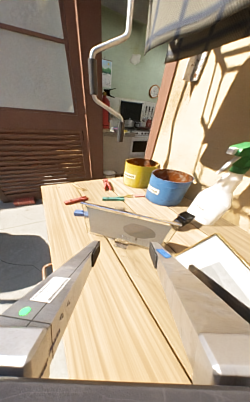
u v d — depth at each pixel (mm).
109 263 269
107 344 174
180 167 521
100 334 181
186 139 466
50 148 1299
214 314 64
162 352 171
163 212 430
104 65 2214
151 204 466
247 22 179
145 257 287
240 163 280
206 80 366
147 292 229
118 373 155
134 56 2290
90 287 229
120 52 2189
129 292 227
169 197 429
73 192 497
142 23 2060
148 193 473
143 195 504
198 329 56
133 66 2379
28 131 1143
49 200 442
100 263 268
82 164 1533
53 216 377
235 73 313
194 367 54
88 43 936
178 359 171
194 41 237
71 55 922
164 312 207
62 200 448
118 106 2720
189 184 409
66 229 339
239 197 380
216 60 336
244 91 309
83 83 1072
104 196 489
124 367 159
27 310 64
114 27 1978
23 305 67
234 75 316
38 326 56
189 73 379
